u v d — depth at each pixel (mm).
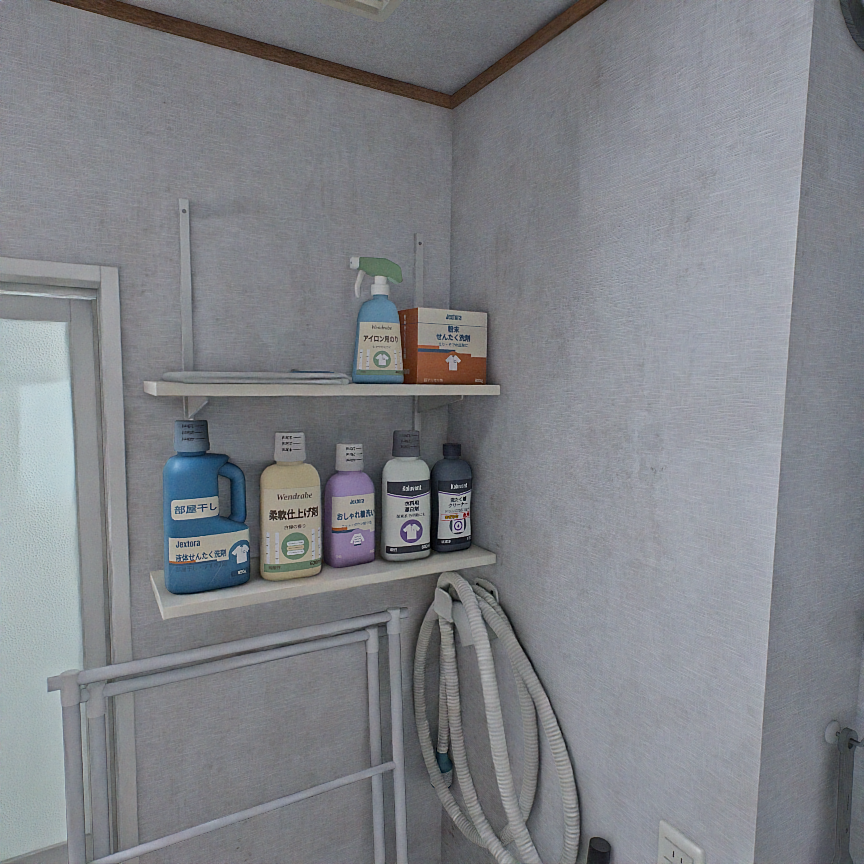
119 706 1042
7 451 1034
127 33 966
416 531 1119
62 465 1075
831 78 676
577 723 1005
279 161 1099
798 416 706
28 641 1074
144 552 1048
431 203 1257
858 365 760
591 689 974
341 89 1142
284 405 1144
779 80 682
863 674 831
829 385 732
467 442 1259
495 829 1225
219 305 1071
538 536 1073
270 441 1137
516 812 972
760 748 731
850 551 792
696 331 784
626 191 874
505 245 1123
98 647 1122
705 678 793
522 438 1102
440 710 1326
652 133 832
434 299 1281
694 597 802
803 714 772
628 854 920
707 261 767
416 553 1123
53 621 1090
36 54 912
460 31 1018
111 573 1065
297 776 1227
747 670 742
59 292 1027
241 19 993
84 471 1084
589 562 967
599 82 911
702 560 789
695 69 772
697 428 788
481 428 1213
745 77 716
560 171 990
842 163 702
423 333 1091
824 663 786
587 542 969
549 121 1008
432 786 1346
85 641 1111
